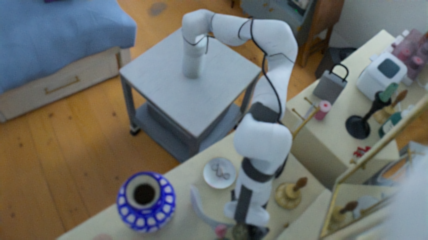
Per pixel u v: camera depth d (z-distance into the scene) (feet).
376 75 3.296
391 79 3.283
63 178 4.008
